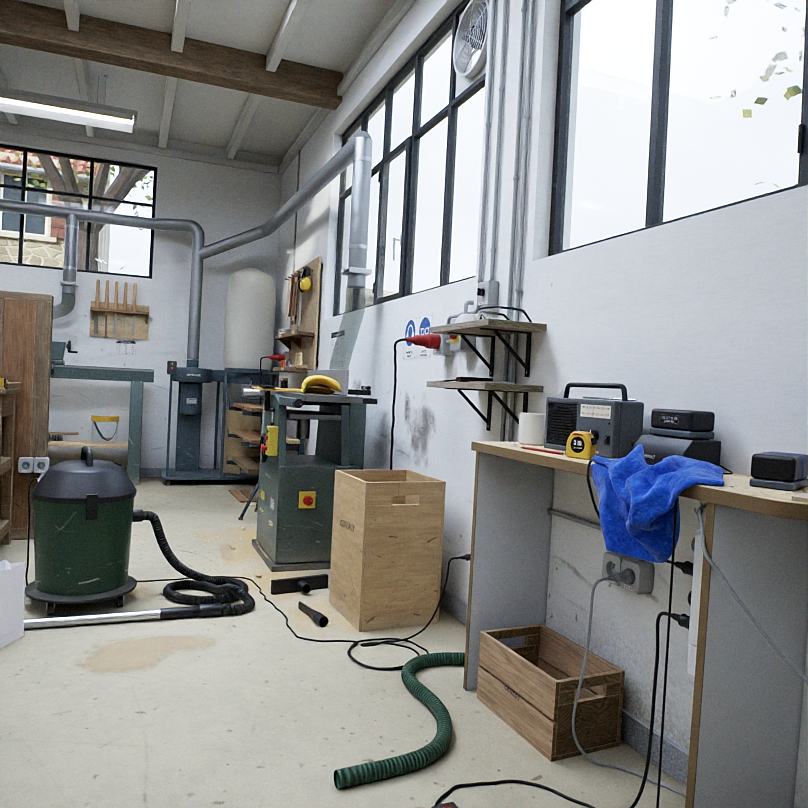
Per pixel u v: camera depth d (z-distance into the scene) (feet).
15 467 11.337
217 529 13.041
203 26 12.932
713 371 5.018
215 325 19.925
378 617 8.081
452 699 6.346
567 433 5.918
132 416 17.859
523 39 7.635
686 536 5.197
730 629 3.956
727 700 3.972
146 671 6.593
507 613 6.690
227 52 13.675
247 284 18.633
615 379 6.040
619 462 4.510
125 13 12.564
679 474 4.084
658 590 5.446
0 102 14.733
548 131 7.399
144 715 5.728
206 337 19.840
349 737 5.558
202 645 7.323
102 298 18.728
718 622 3.916
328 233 15.240
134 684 6.297
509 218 7.868
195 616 8.149
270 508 10.864
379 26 12.514
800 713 4.227
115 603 8.508
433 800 4.748
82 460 8.591
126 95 16.327
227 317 18.842
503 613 6.672
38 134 17.840
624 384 5.927
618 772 5.214
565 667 6.259
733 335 4.861
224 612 8.242
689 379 5.234
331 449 11.285
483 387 6.825
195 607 8.149
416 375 10.242
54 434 17.734
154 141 19.077
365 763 4.961
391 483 8.082
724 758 3.984
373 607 8.049
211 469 19.806
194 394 18.556
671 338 5.427
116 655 6.869
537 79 7.415
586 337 6.450
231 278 18.872
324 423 11.748
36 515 8.039
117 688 6.195
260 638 7.618
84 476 8.028
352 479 8.364
